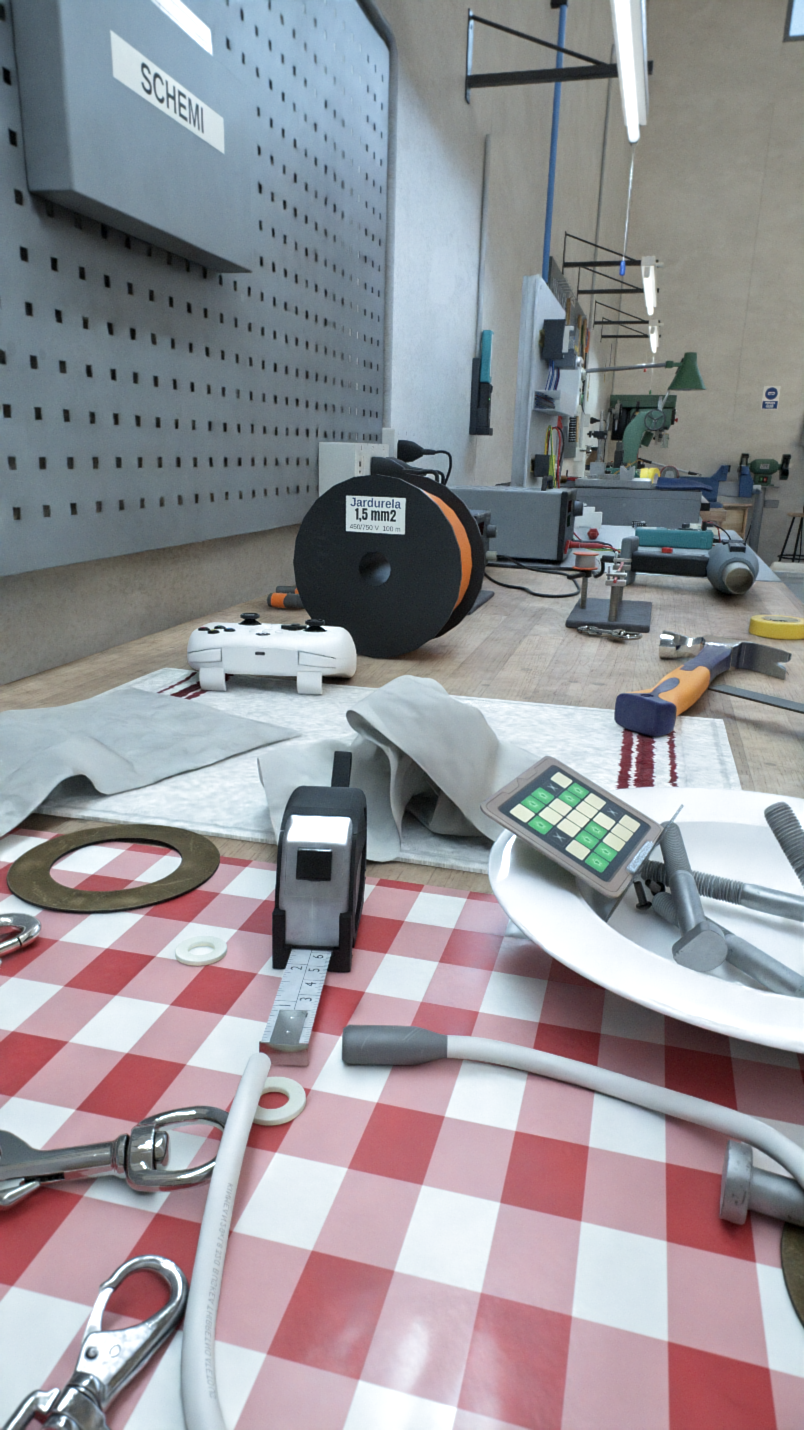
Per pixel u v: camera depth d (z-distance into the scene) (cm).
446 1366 21.9
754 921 41.9
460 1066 32.3
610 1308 23.5
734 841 45.9
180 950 38.7
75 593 95.2
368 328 154.1
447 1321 23.0
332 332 138.2
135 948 39.3
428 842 50.2
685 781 60.8
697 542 216.7
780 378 902.7
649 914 42.1
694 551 211.8
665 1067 32.6
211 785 57.7
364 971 38.0
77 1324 22.8
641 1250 25.2
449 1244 25.2
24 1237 25.1
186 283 96.3
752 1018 29.3
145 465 91.8
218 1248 23.8
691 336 912.6
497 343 307.1
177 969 37.8
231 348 107.3
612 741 68.9
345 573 94.1
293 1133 29.0
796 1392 21.7
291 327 123.3
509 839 42.1
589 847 39.5
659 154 881.0
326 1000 35.9
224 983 36.9
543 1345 22.5
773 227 872.9
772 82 845.8
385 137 153.4
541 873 39.3
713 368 914.9
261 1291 23.7
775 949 39.6
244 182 98.0
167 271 92.6
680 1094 29.7
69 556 81.3
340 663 79.5
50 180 71.6
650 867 43.4
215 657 78.1
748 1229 26.0
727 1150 26.7
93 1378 20.5
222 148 92.8
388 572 99.8
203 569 121.6
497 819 38.4
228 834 50.6
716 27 846.1
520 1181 27.4
